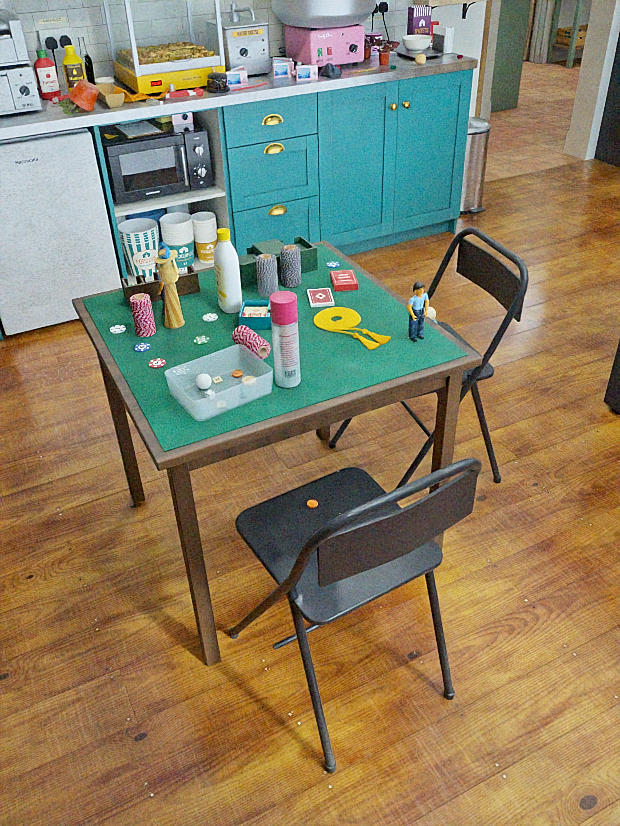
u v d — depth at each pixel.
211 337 1.820
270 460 2.576
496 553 2.196
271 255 1.948
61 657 1.942
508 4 5.751
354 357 1.726
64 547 2.264
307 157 3.456
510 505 2.361
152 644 1.967
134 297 1.785
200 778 1.670
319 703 1.603
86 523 2.347
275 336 1.556
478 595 2.071
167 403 1.595
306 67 3.269
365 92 3.418
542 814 1.586
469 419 2.737
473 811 1.595
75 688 1.866
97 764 1.703
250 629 1.998
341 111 3.421
